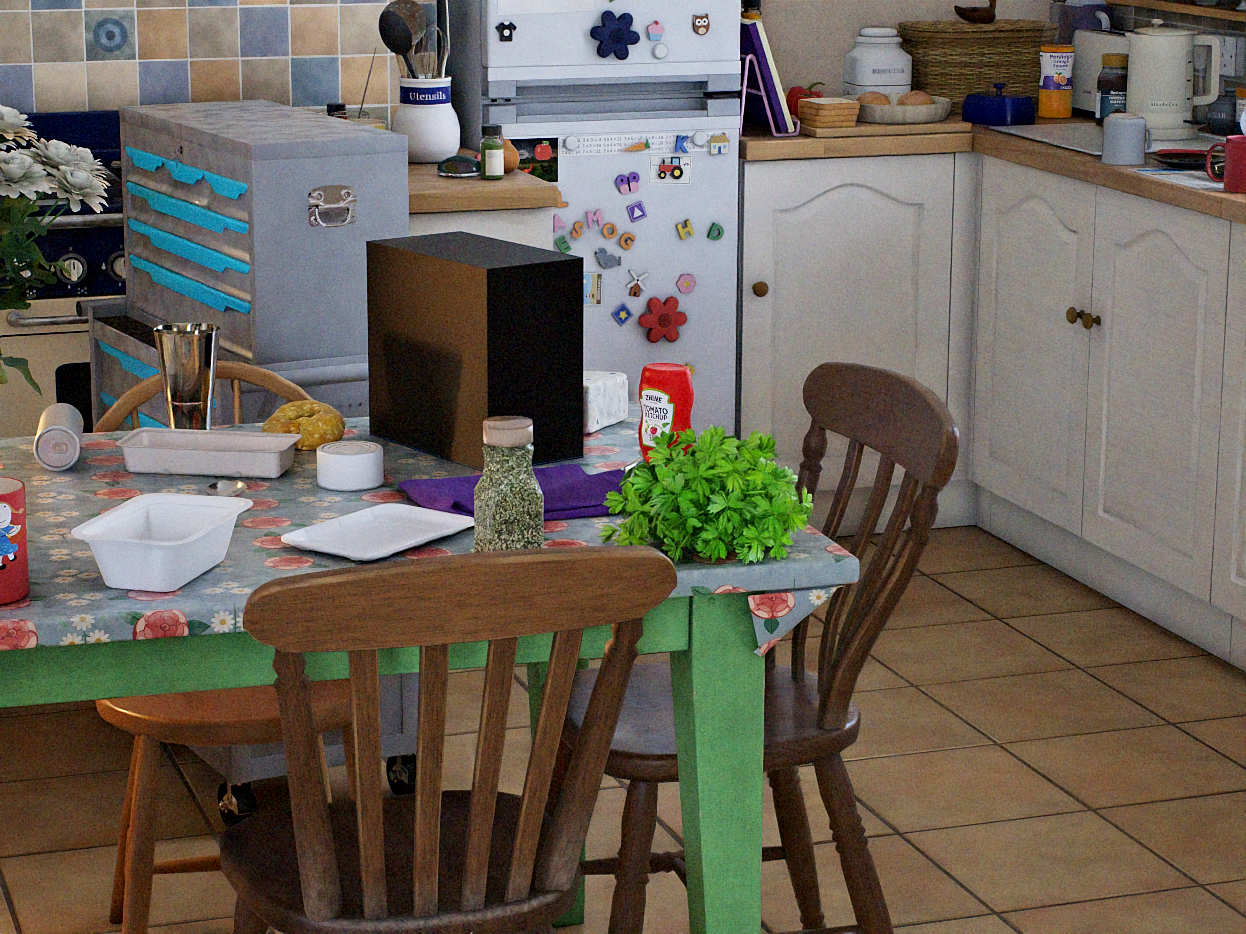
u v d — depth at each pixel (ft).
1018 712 16.634
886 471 12.049
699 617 10.536
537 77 18.781
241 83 18.481
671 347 19.529
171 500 10.574
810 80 21.551
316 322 14.304
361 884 9.716
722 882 10.813
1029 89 21.258
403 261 12.113
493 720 9.496
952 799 15.188
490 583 9.208
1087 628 18.325
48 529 10.899
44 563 10.418
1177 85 19.306
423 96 18.053
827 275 19.870
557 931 13.398
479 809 9.670
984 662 17.591
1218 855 14.400
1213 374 17.190
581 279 11.933
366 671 9.258
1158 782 15.462
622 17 18.825
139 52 18.215
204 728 12.031
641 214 19.224
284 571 10.326
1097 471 18.686
